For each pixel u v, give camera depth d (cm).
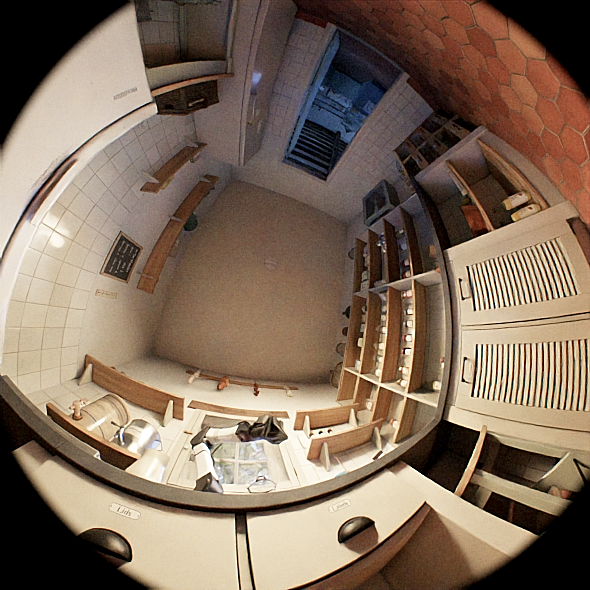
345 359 165.4
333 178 212.3
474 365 38.6
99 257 42.7
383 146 135.2
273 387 163.5
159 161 63.4
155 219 93.4
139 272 89.3
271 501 11.9
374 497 13.2
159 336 135.1
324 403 144.6
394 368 118.2
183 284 164.6
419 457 30.4
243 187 233.0
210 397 100.3
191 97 30.1
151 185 64.7
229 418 80.8
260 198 243.2
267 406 117.5
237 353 178.2
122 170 35.9
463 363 42.3
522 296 24.4
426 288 114.5
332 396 167.0
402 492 12.6
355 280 196.7
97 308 45.4
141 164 48.4
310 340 226.2
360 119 281.3
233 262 202.1
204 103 40.1
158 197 84.9
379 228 185.3
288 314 221.1
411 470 19.8
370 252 179.7
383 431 84.9
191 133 75.7
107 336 54.7
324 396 164.7
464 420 31.1
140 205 67.8
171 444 35.2
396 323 130.3
